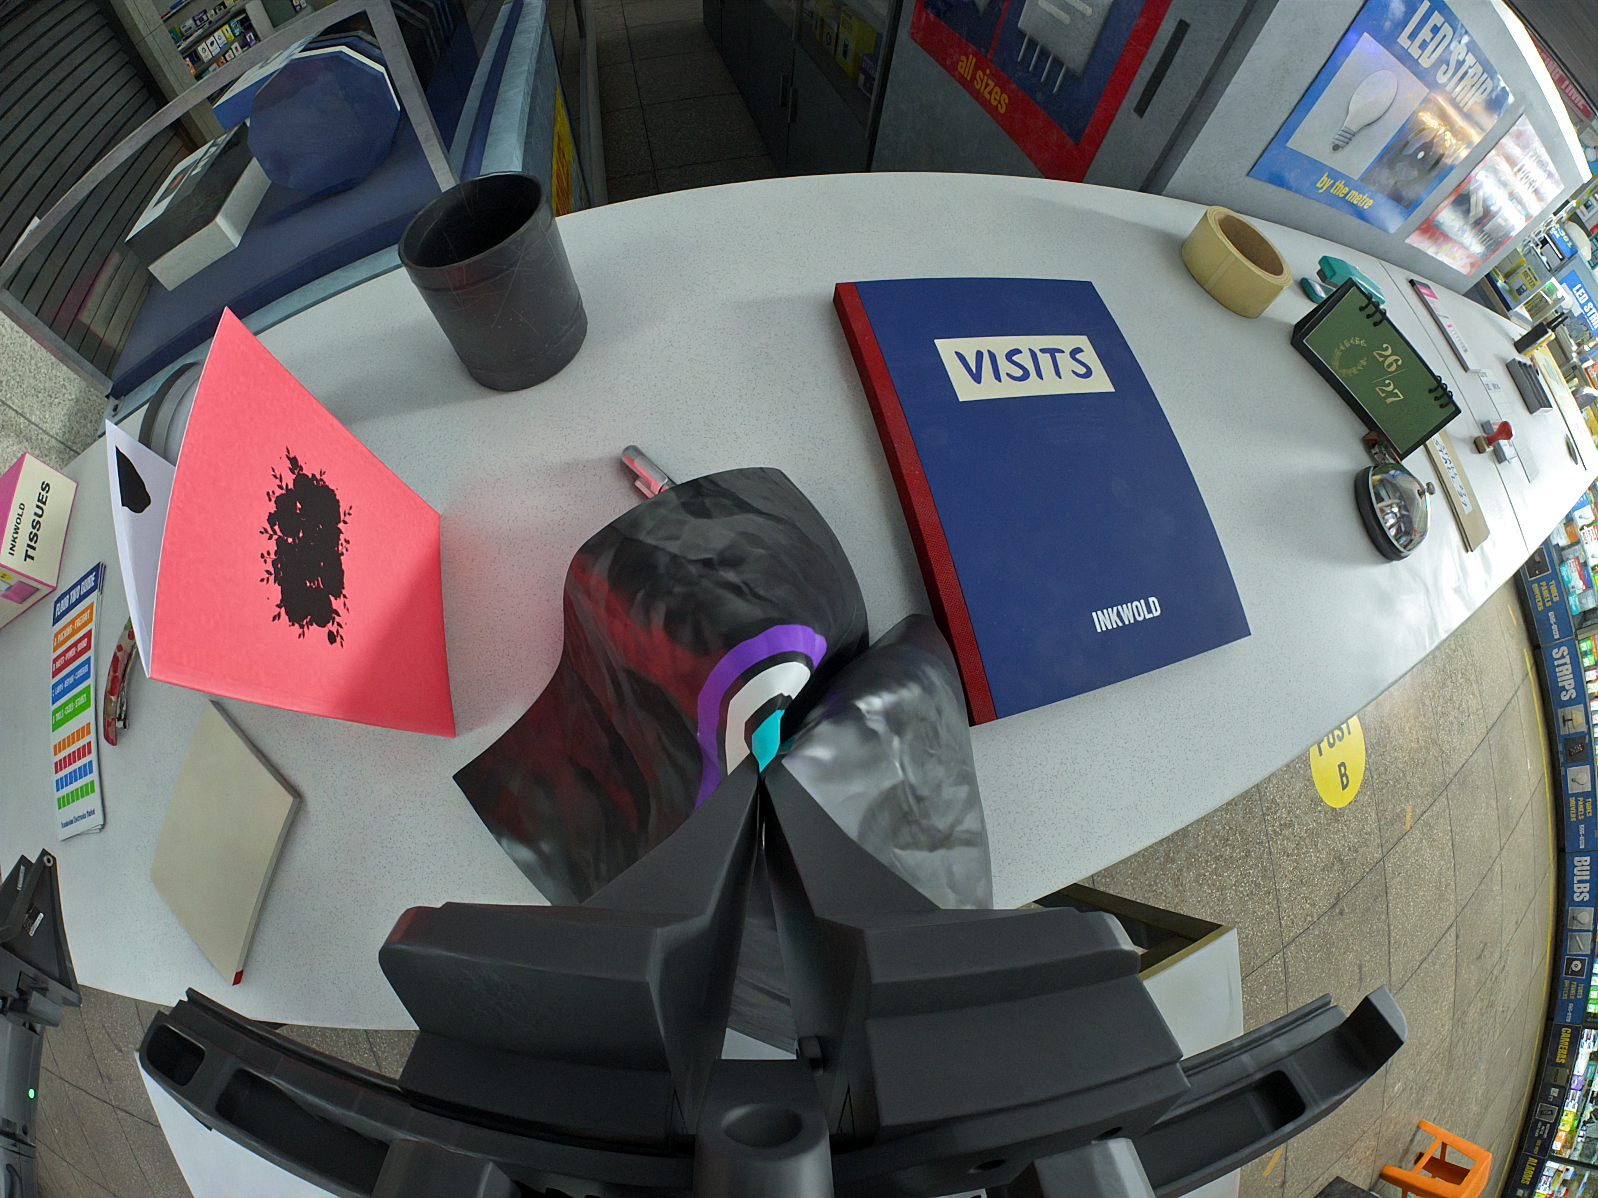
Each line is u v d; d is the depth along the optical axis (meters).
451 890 0.222
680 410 0.296
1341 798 1.211
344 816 0.225
